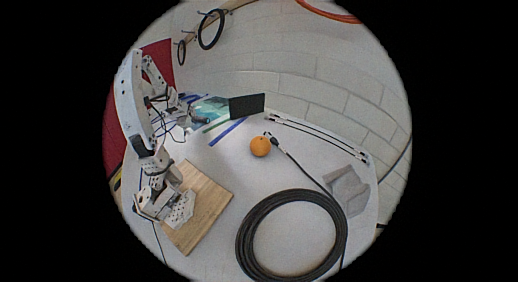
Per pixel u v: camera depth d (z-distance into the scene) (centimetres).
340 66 22.3
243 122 38.1
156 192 8.8
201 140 29.8
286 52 31.7
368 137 25.9
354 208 11.4
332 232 9.7
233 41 40.3
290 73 36.5
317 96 34.9
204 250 8.0
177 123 22.8
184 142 28.8
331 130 37.7
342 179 17.2
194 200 14.6
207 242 9.5
